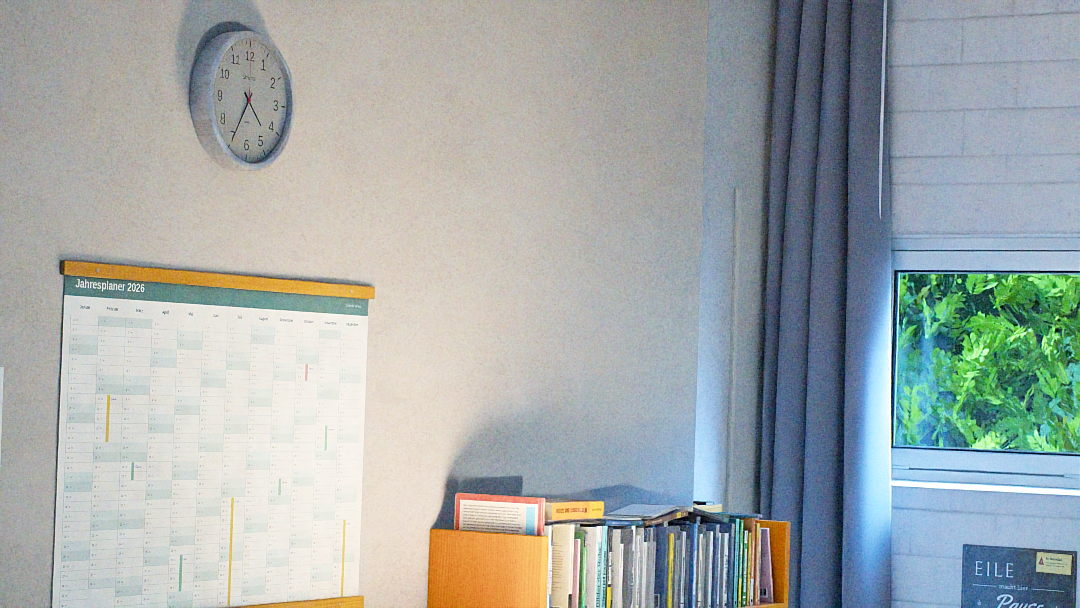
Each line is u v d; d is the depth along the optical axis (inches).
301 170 189.52
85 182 169.72
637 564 212.61
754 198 275.83
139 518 174.54
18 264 164.49
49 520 167.22
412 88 201.47
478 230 209.69
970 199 272.07
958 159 273.02
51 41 166.80
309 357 190.44
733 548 227.04
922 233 274.75
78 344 169.18
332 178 192.76
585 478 224.56
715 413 268.95
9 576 164.16
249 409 184.50
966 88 272.90
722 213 269.69
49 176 166.81
